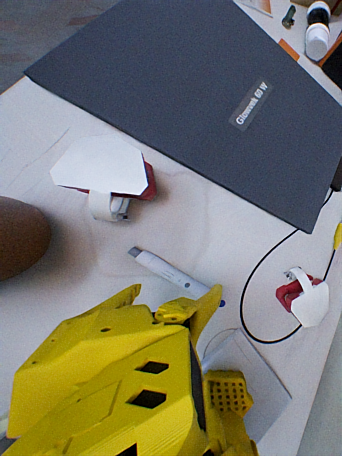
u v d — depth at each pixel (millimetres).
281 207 310
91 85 203
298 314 261
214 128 268
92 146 168
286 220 313
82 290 195
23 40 644
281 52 343
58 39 692
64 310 187
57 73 189
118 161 177
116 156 177
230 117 281
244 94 297
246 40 309
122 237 218
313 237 360
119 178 176
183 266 247
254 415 260
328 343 354
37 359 72
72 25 717
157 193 238
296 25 392
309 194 341
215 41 281
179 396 62
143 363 77
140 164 186
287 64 347
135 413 58
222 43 287
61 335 84
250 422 256
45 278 182
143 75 229
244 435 213
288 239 332
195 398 68
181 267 246
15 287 172
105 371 73
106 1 780
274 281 311
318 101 377
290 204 319
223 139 273
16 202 159
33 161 186
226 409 229
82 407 61
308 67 397
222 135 273
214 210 274
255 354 270
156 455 52
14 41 632
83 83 199
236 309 276
